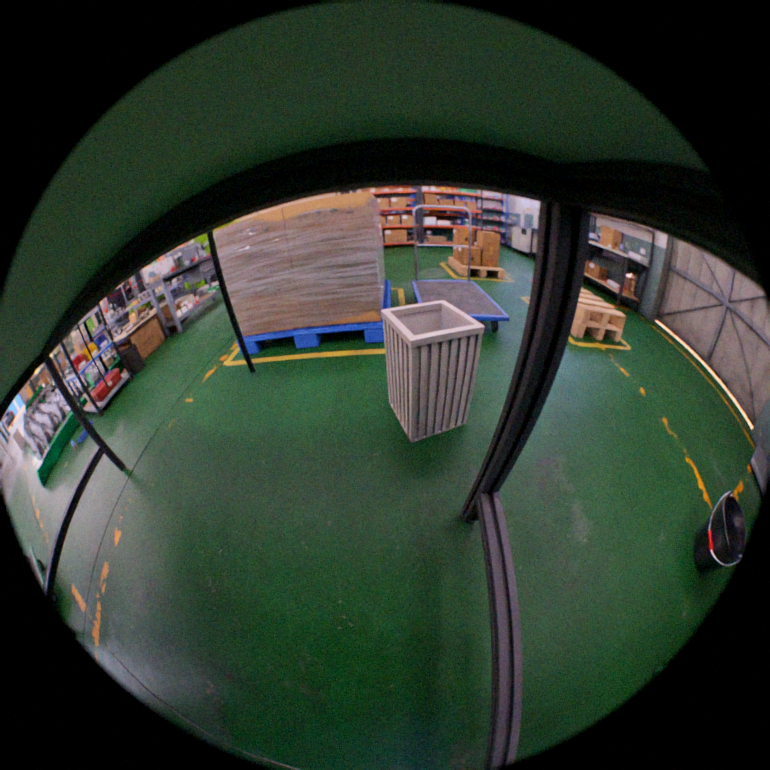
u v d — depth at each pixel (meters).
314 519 0.718
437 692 0.260
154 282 1.851
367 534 0.675
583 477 0.704
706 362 1.086
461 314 0.787
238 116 0.054
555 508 0.644
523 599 0.441
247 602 0.470
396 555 0.616
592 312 1.518
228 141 0.079
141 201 0.090
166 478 0.808
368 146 0.146
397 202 4.505
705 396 0.798
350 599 0.512
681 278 1.280
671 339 1.609
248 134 0.080
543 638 0.320
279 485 0.820
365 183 0.173
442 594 0.506
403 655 0.370
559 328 0.261
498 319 1.460
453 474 0.818
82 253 0.079
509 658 0.218
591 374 1.176
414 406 0.824
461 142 0.136
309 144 0.133
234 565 0.563
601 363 1.259
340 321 1.517
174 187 0.107
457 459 0.865
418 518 0.706
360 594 0.524
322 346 1.591
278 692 0.238
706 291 0.852
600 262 2.893
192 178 0.111
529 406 0.359
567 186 0.142
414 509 0.731
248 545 0.628
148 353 2.012
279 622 0.436
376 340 1.548
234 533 0.656
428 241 5.170
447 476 0.815
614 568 0.397
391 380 0.984
